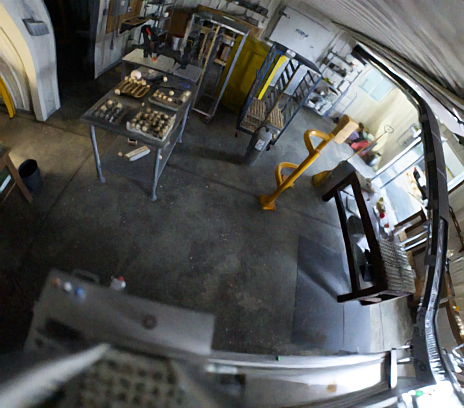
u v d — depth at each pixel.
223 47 4.835
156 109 1.718
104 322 0.691
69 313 0.648
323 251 2.786
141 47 3.810
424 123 2.220
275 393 0.996
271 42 4.471
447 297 2.482
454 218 2.764
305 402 1.077
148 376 0.540
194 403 0.646
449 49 0.727
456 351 2.055
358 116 5.828
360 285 2.230
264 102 3.409
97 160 1.791
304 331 2.045
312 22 3.857
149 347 0.712
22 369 0.153
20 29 1.169
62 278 0.698
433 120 2.182
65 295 0.672
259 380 1.015
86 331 0.644
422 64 1.238
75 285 0.709
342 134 4.894
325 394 1.070
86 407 0.400
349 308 2.435
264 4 3.774
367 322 2.423
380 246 2.105
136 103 1.665
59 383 0.469
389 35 1.286
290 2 3.607
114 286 1.039
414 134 4.058
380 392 1.149
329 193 3.294
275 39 4.399
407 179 6.471
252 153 2.914
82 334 0.625
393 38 1.279
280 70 5.051
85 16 3.729
